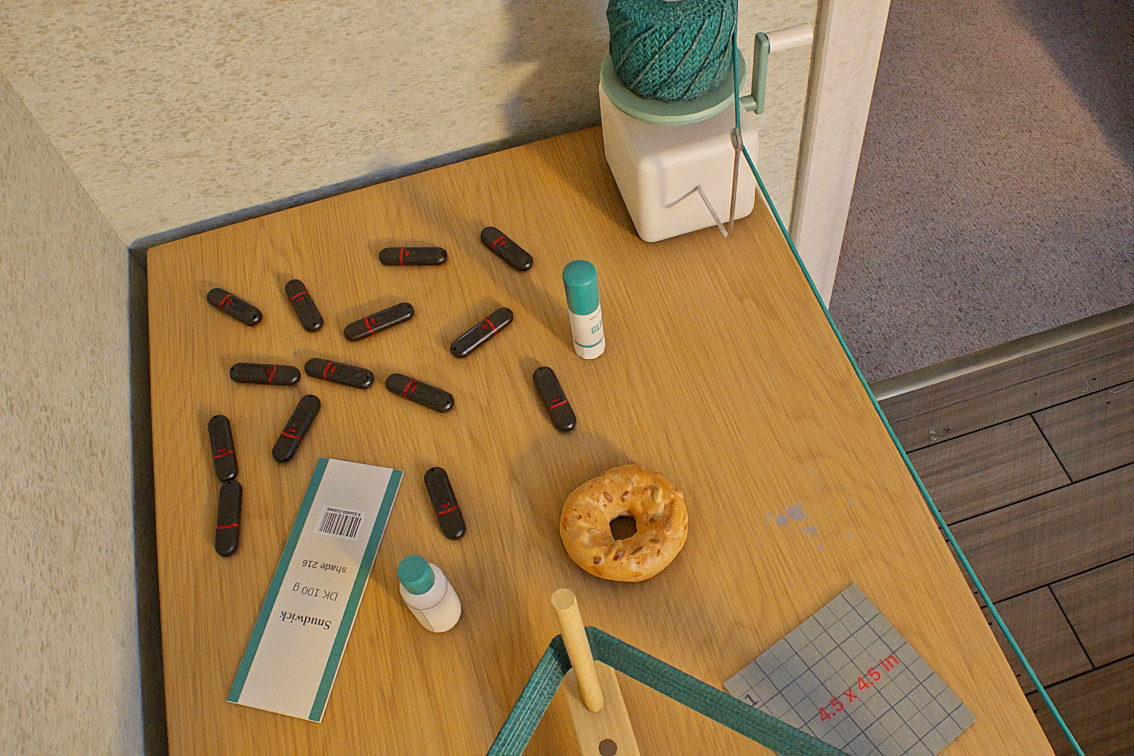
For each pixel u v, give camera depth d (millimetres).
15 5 684
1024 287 1861
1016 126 2099
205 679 648
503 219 856
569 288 694
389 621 661
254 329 811
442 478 710
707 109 718
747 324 774
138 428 807
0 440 579
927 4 2349
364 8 774
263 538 704
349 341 796
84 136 791
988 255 1910
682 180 766
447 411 748
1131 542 1562
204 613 675
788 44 750
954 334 1814
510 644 646
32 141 747
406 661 645
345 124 862
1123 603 1508
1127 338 1778
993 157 2053
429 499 711
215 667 652
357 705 631
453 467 724
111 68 749
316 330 801
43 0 688
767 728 514
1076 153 2042
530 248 835
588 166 884
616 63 723
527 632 650
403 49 816
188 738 626
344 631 658
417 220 864
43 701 541
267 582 684
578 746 563
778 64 952
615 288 804
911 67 2228
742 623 641
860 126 1043
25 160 725
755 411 729
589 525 663
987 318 1828
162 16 727
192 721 632
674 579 662
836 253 1226
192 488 731
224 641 662
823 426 718
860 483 690
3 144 693
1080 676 1452
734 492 694
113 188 842
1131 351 1762
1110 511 1595
